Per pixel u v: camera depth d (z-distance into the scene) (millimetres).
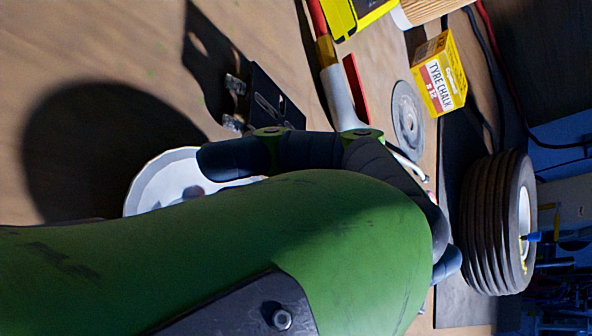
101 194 174
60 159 160
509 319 1004
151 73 190
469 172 574
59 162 160
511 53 790
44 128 155
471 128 628
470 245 568
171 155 177
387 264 53
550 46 770
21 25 148
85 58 166
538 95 942
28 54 150
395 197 57
